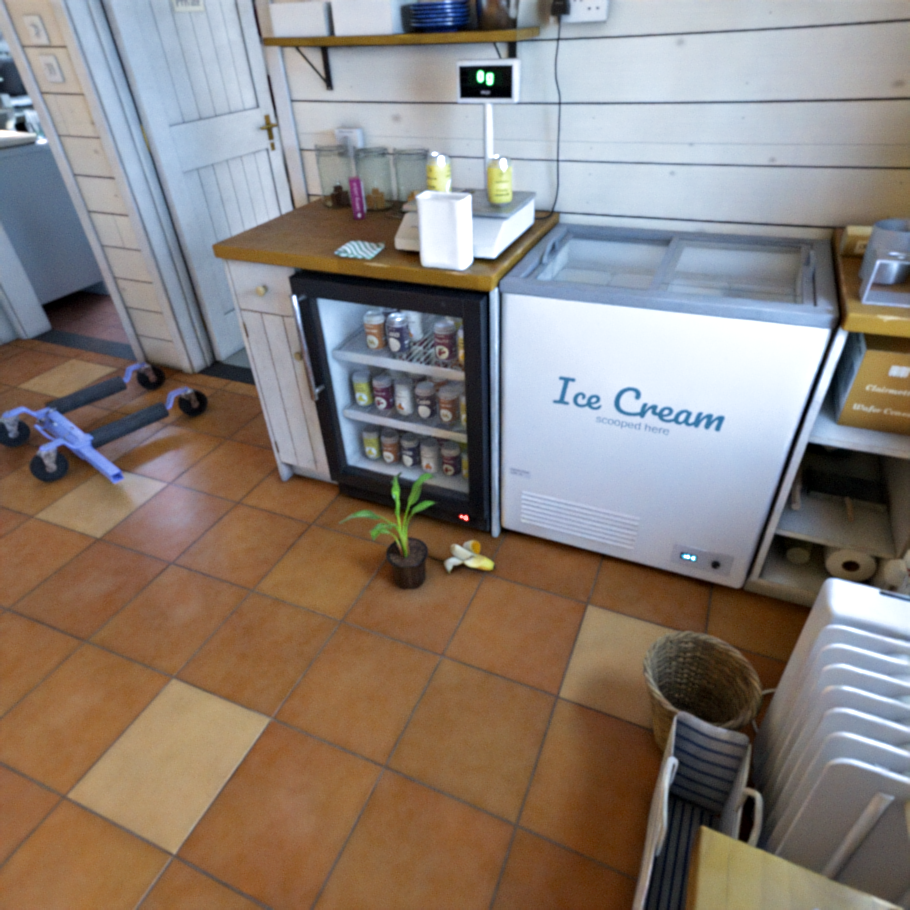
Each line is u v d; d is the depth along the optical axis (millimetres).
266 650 1762
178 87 2718
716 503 1674
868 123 1576
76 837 1391
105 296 4106
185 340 3065
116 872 1331
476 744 1512
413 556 1886
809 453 1913
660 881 1268
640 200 1875
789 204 1733
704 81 1657
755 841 970
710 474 1632
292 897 1275
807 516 1685
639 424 1632
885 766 878
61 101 2550
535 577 1942
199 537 2162
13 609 1934
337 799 1423
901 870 926
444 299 1601
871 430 1482
